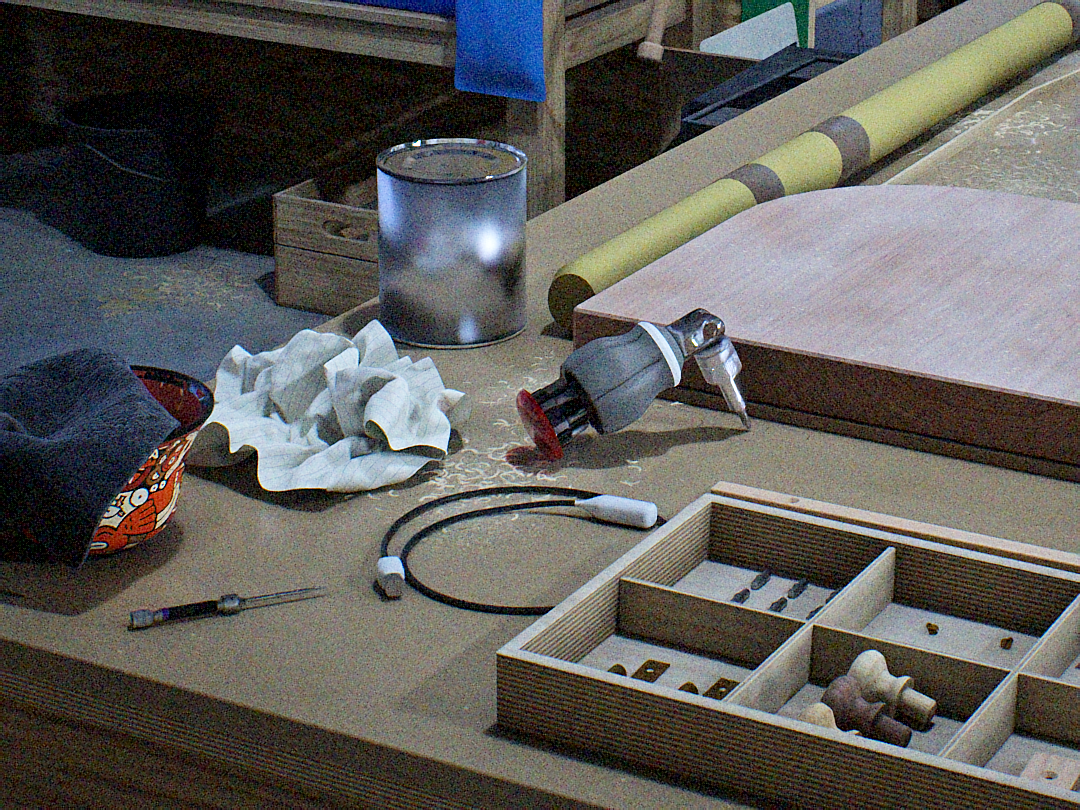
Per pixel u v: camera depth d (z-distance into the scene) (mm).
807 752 1201
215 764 1358
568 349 1796
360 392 1587
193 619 1390
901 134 2254
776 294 1762
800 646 1303
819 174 2105
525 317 1835
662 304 1739
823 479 1584
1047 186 2191
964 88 2378
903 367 1631
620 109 4861
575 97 4900
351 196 4763
